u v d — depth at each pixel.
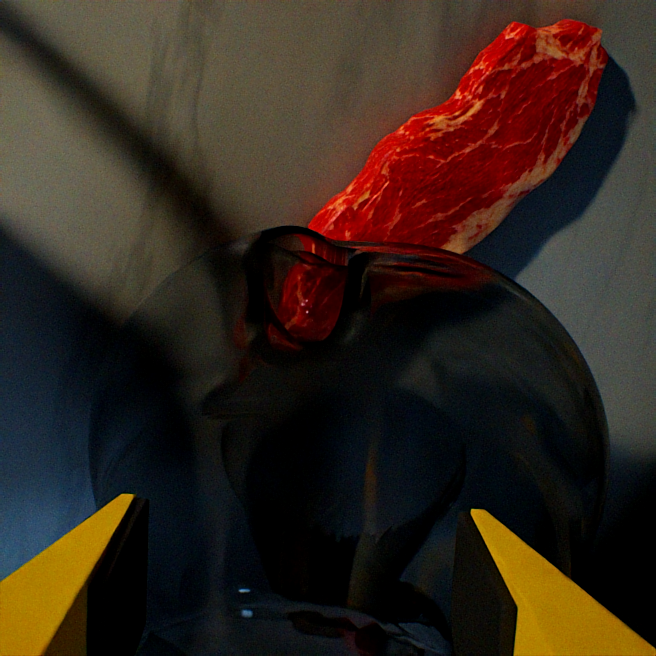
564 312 0.307
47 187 0.229
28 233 0.232
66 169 0.229
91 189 0.233
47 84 0.219
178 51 0.227
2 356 0.243
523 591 0.111
